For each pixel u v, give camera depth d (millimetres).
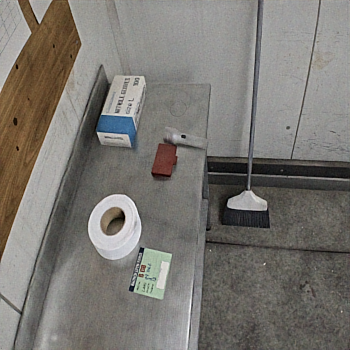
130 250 970
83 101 1181
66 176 1046
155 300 896
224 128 1784
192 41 1444
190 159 1117
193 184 1065
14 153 793
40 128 901
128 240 937
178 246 965
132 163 1141
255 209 1860
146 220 1022
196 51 1476
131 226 955
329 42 1336
